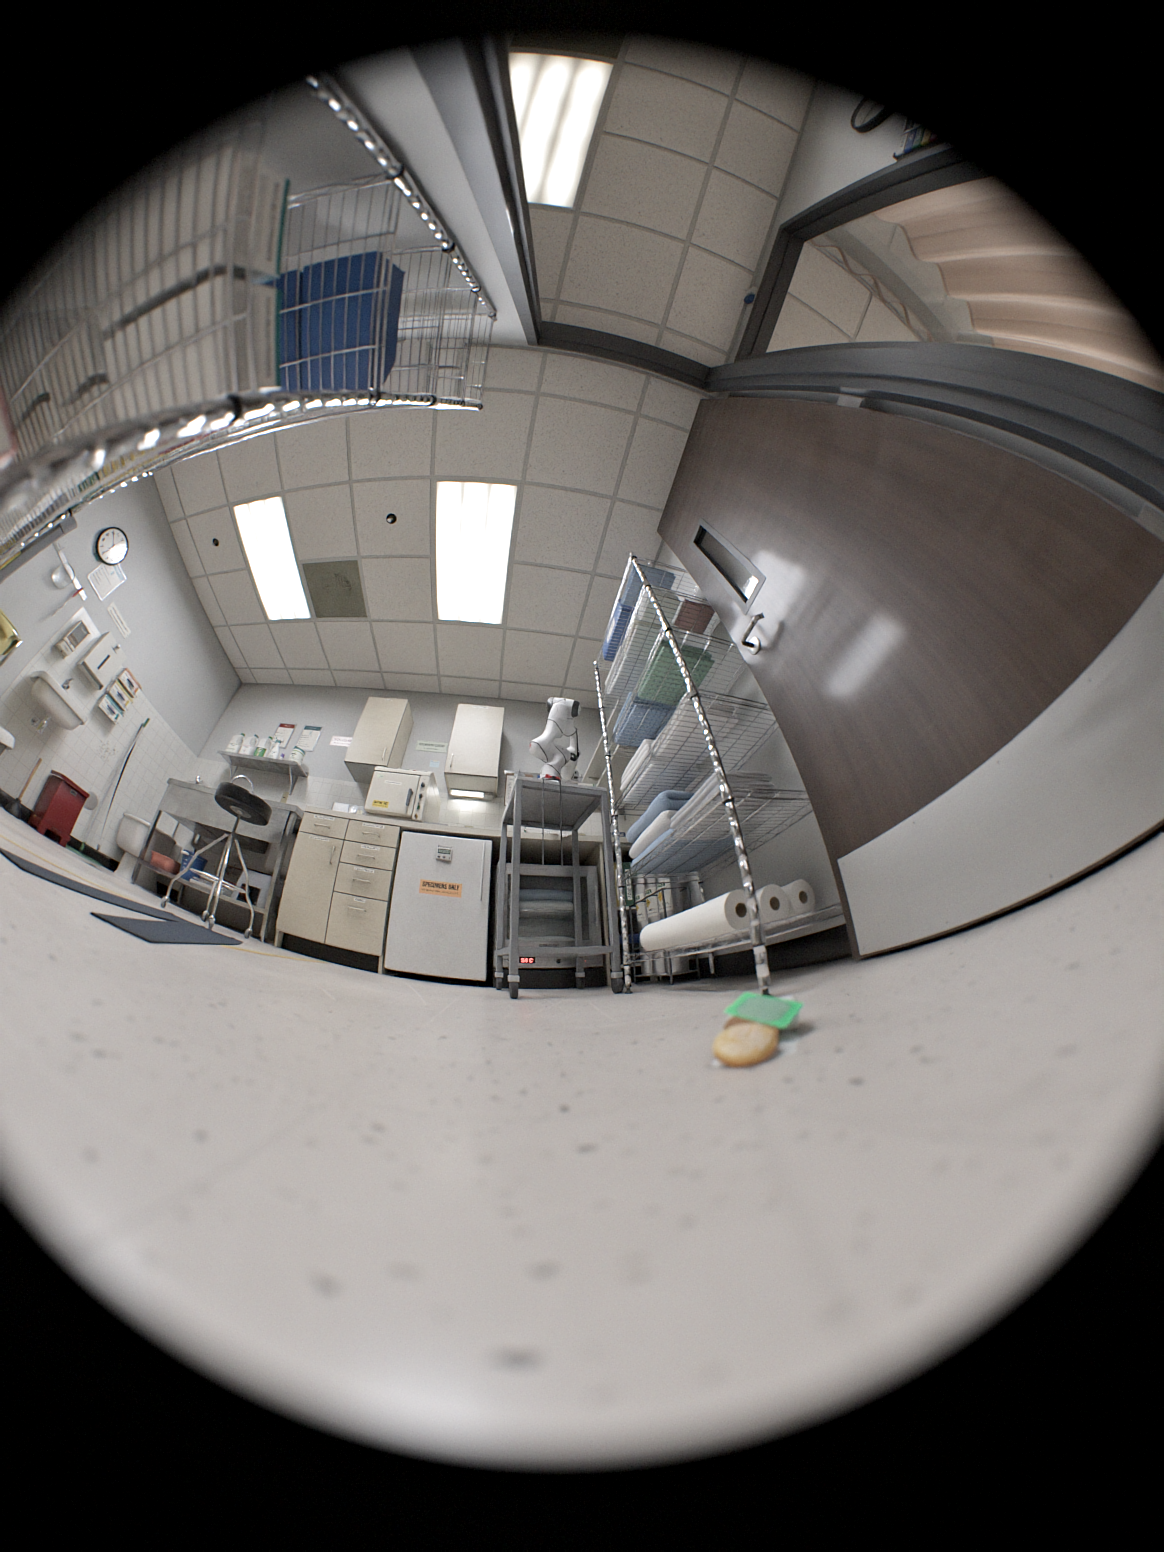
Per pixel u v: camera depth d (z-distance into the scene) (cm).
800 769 79.3
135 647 127.0
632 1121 13.9
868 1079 9.4
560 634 279.5
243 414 11.8
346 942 139.1
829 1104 9.0
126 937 20.3
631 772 146.4
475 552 214.9
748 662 105.3
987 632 26.2
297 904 141.9
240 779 226.8
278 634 245.6
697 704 88.6
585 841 203.7
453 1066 25.2
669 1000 74.0
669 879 148.9
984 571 24.0
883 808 51.1
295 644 258.8
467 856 184.3
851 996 28.2
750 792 76.7
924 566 37.1
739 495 100.3
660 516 192.8
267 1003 28.4
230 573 181.8
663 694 141.9
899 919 40.9
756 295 54.6
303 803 233.6
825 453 54.6
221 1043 12.2
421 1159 8.5
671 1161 8.7
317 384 26.5
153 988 13.2
